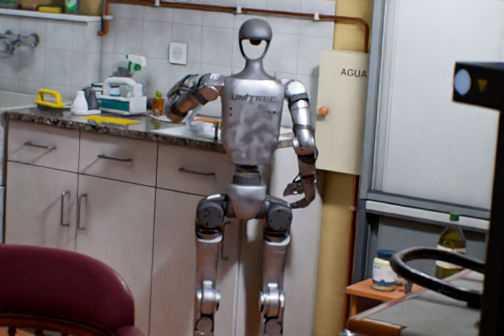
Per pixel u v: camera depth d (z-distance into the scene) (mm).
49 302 2808
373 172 4422
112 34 5452
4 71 5686
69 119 4870
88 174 4852
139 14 5364
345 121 4736
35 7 5578
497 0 4113
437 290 2992
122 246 4797
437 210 4277
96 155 4821
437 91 4259
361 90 4688
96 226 4856
